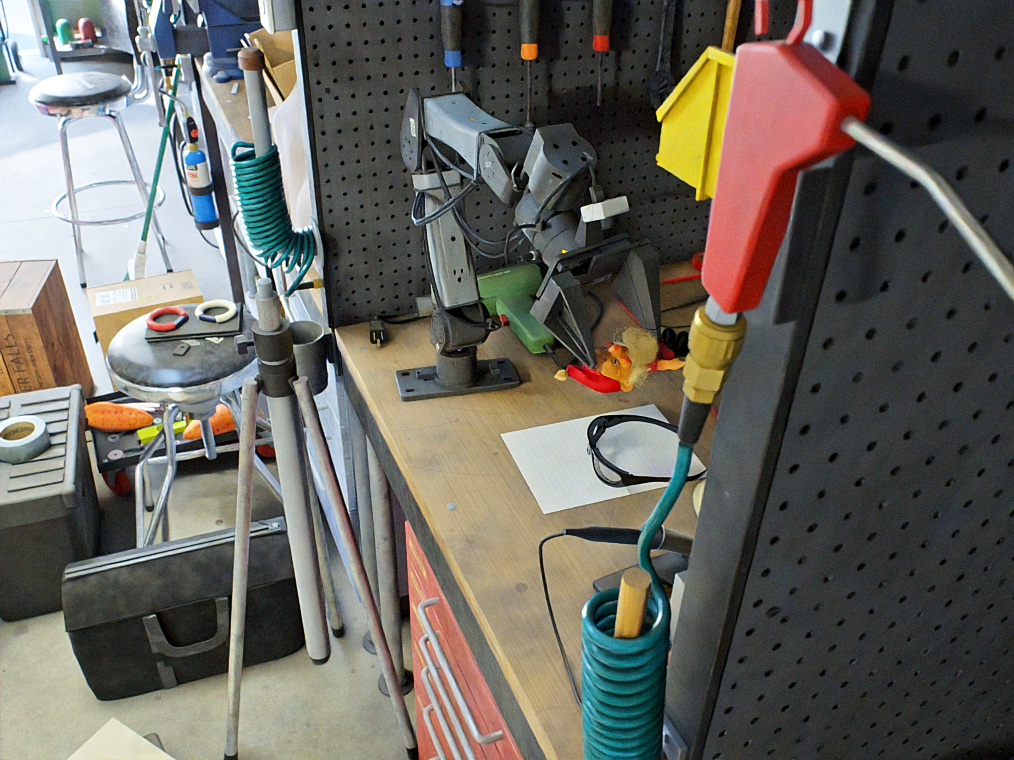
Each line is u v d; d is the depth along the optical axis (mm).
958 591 618
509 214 1572
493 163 1037
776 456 448
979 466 535
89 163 4632
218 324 2056
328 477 1542
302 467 1579
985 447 526
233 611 1681
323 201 1421
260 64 1276
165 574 1930
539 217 997
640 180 1644
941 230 408
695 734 578
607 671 521
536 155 965
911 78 349
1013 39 359
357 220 1462
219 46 2682
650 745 560
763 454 444
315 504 1799
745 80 345
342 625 2160
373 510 1756
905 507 527
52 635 2171
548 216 993
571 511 1188
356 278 1519
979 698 746
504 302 1536
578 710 940
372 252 1505
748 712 590
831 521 502
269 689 2060
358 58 1322
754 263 371
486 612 1045
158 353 1981
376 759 1922
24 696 2030
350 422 1784
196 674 2056
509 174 1015
